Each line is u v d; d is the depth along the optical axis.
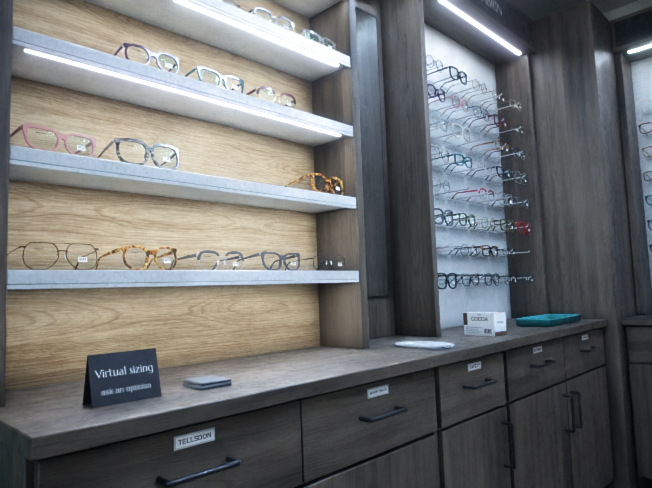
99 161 1.022
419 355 1.339
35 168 0.980
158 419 0.788
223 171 1.443
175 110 1.322
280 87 1.623
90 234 1.169
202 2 1.230
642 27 2.529
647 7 2.721
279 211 1.576
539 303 2.514
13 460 0.726
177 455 0.826
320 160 1.680
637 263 2.534
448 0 2.092
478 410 1.497
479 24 2.295
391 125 1.976
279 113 1.375
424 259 1.849
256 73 1.558
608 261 2.333
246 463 0.917
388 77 1.995
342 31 1.633
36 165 0.940
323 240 1.656
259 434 0.943
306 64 1.589
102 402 0.845
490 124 2.489
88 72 1.079
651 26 2.502
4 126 0.904
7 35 0.920
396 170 1.951
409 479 1.242
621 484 2.259
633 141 2.644
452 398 1.406
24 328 1.058
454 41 2.442
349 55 1.608
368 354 1.396
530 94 2.585
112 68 1.058
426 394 1.322
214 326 1.379
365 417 1.125
